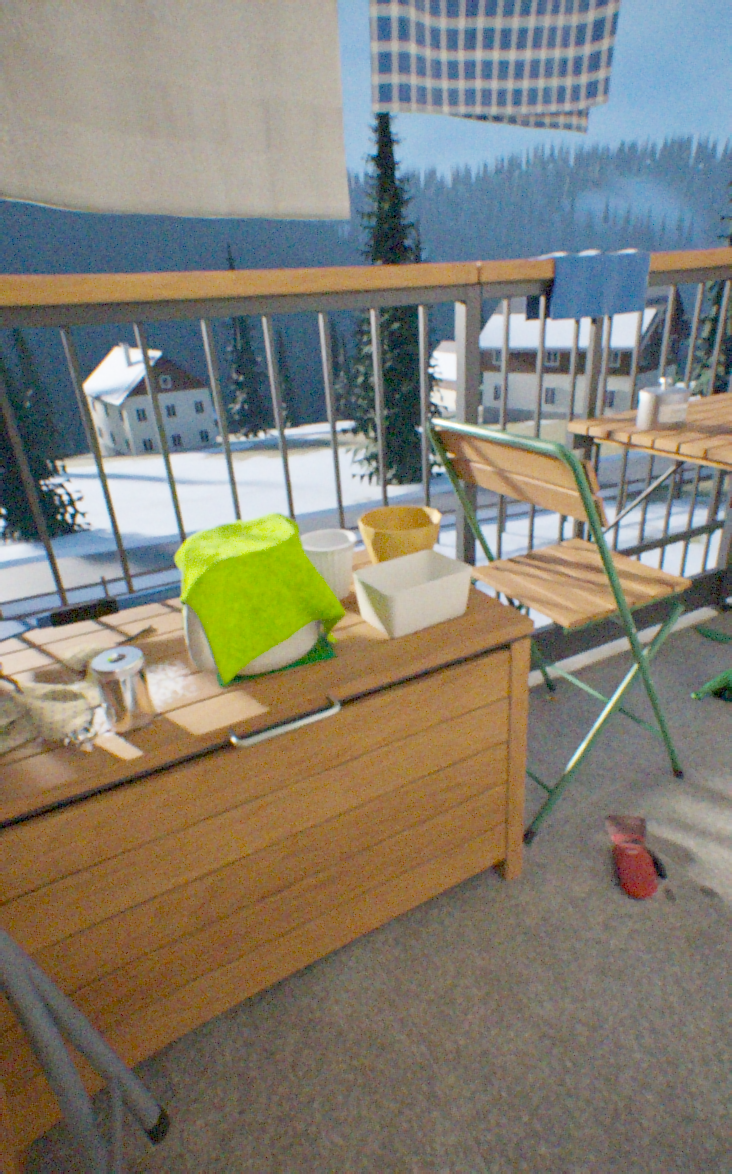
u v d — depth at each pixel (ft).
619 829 4.312
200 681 3.000
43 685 2.958
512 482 3.956
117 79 2.543
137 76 2.557
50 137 2.468
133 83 2.560
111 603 3.489
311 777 3.014
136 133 2.606
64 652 3.337
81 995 2.794
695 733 5.295
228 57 2.665
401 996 3.455
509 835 3.912
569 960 3.588
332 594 2.930
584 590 4.268
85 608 3.438
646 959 3.578
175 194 2.712
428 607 3.277
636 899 3.915
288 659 2.967
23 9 2.379
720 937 3.685
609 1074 3.113
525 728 3.642
